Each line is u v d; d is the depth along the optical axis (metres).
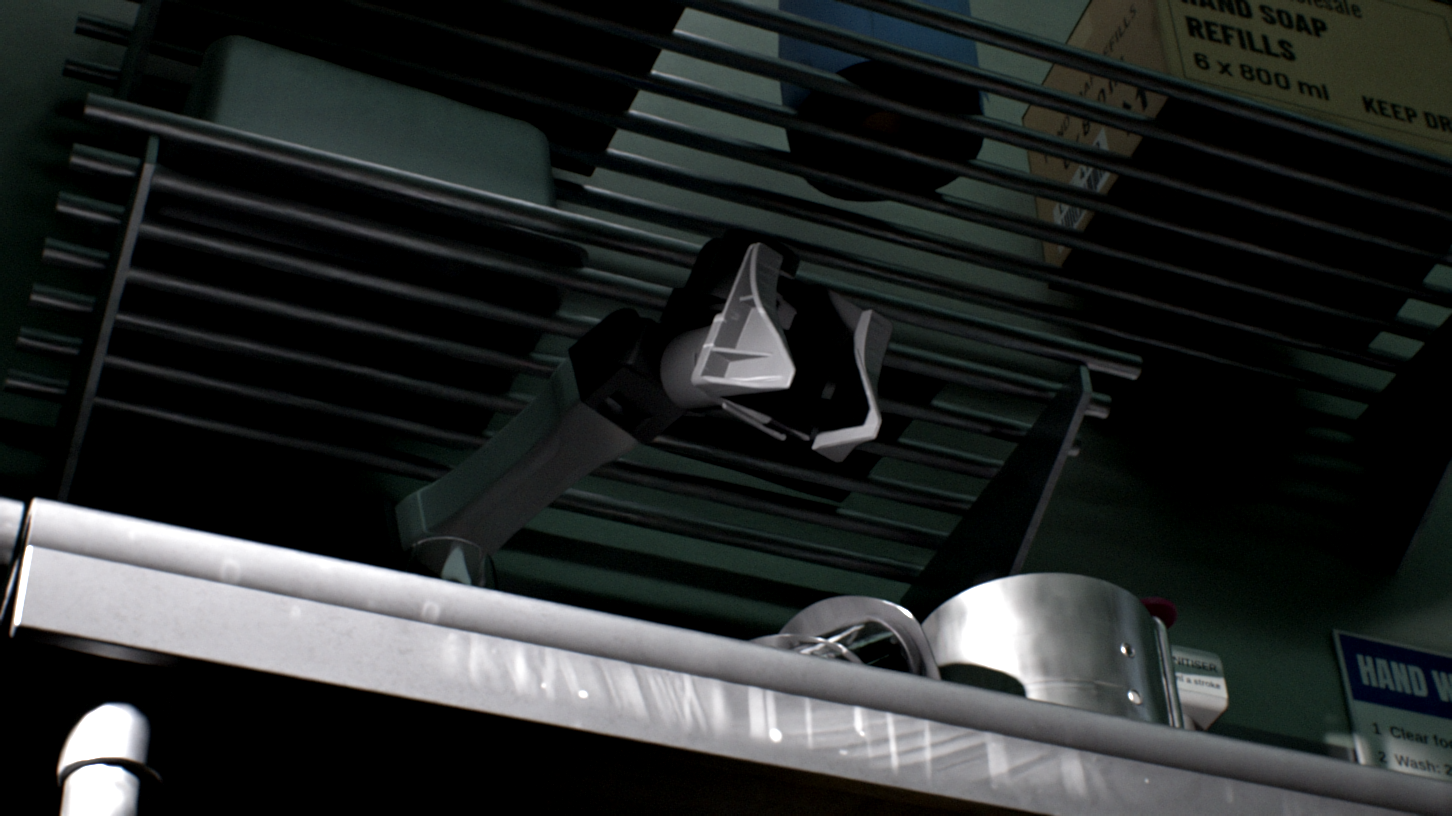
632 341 1.769
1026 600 1.579
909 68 2.300
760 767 1.229
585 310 2.370
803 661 1.271
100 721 1.167
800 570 2.275
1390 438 2.632
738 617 2.215
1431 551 2.619
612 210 2.422
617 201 2.419
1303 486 2.605
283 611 1.176
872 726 1.267
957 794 1.261
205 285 1.957
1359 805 1.361
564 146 2.361
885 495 2.180
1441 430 2.549
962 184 2.692
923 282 2.518
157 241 1.916
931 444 2.151
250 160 1.854
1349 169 2.446
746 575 2.247
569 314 2.009
